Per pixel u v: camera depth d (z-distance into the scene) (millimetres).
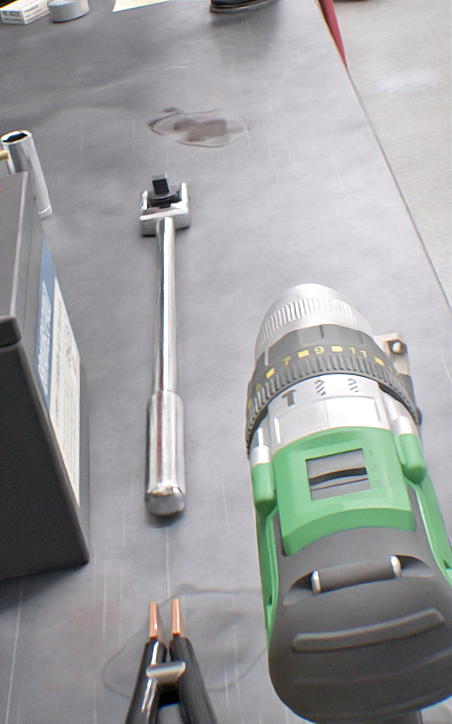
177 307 1016
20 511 752
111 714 655
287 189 1155
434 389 838
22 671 699
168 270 1038
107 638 707
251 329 961
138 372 946
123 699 663
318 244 1051
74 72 1585
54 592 752
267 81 1402
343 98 1310
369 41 4124
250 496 788
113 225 1175
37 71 1624
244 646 676
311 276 1008
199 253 1087
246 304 995
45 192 1218
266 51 1488
